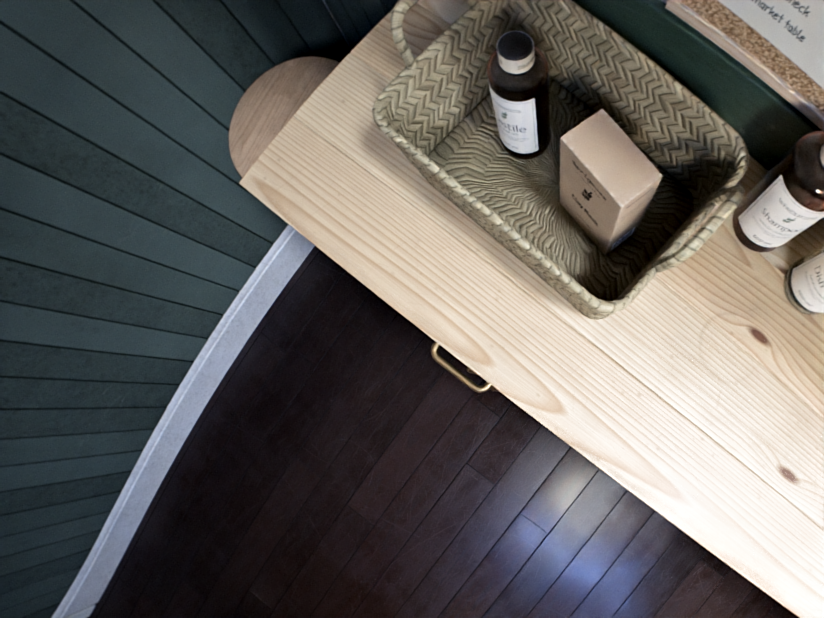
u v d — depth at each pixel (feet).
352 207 1.492
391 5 2.149
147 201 2.438
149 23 1.837
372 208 1.497
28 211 1.889
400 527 4.492
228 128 2.638
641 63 1.169
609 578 4.646
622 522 4.641
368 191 1.494
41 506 2.954
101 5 1.675
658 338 1.573
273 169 1.466
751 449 1.605
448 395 4.495
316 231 1.485
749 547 1.614
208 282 3.396
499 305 1.535
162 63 1.995
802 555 1.630
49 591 3.517
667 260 1.095
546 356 1.549
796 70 1.142
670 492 1.589
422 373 4.473
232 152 2.304
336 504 4.442
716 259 1.581
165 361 3.451
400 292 1.511
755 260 1.591
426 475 4.498
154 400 3.581
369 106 1.485
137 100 2.007
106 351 2.804
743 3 1.053
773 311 1.599
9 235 1.882
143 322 2.992
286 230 3.874
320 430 4.415
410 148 1.125
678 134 1.320
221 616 4.370
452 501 4.521
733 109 1.424
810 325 1.610
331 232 1.489
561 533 4.602
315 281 4.375
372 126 1.488
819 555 1.635
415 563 4.510
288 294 4.358
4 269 1.943
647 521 4.658
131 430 3.499
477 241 1.525
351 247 1.495
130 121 2.043
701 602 4.720
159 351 3.320
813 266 1.380
